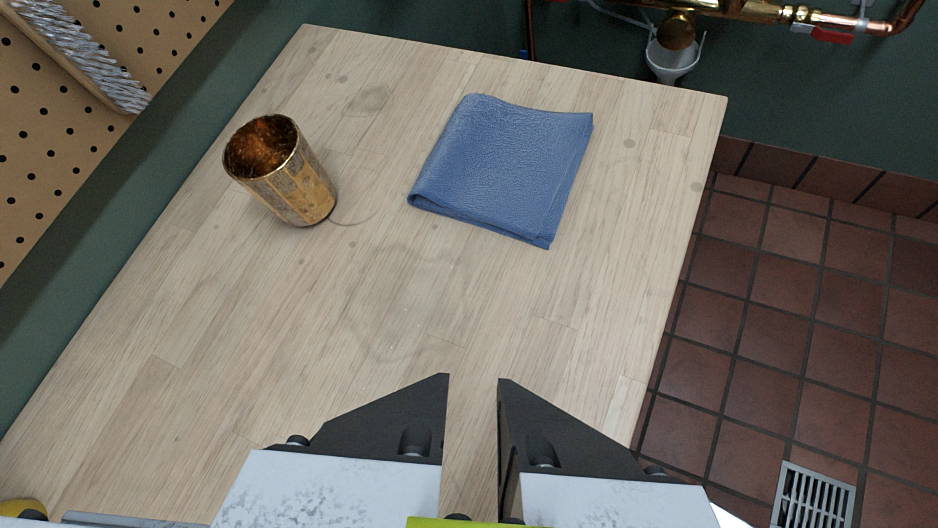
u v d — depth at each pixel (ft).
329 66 1.971
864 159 3.953
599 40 4.006
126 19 1.411
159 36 1.516
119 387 1.495
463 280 1.456
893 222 4.278
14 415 1.517
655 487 0.348
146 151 1.674
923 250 4.123
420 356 1.376
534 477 0.345
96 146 1.444
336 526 0.296
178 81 1.703
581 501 0.331
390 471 0.337
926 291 3.976
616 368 1.272
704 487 3.658
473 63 1.840
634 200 1.475
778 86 3.701
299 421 1.353
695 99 1.599
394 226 1.580
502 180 1.547
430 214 1.577
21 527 0.302
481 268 1.463
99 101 1.413
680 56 3.677
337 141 1.783
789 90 3.691
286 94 1.942
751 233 4.455
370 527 0.298
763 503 3.547
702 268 4.391
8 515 1.266
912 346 3.817
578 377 1.279
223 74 1.862
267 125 1.464
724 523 1.277
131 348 1.549
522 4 3.671
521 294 1.406
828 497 3.730
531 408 0.481
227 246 1.660
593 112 1.645
